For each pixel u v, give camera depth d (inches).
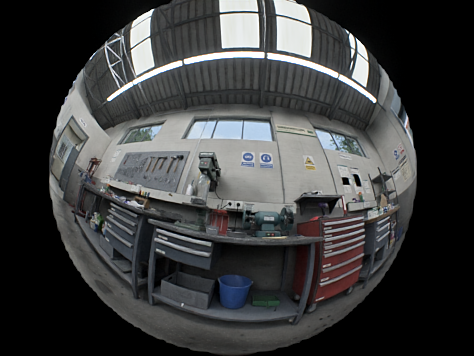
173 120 95.20
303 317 11.38
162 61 65.80
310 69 62.14
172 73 66.78
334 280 16.62
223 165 65.51
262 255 41.43
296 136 74.76
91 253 16.09
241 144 72.75
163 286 20.06
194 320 13.69
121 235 24.26
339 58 38.44
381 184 47.20
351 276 14.99
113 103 93.79
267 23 27.99
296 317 11.17
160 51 55.96
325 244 25.06
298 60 46.41
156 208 53.80
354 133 78.43
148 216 30.53
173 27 33.99
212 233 27.35
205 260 23.87
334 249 23.45
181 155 67.21
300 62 47.27
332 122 85.48
